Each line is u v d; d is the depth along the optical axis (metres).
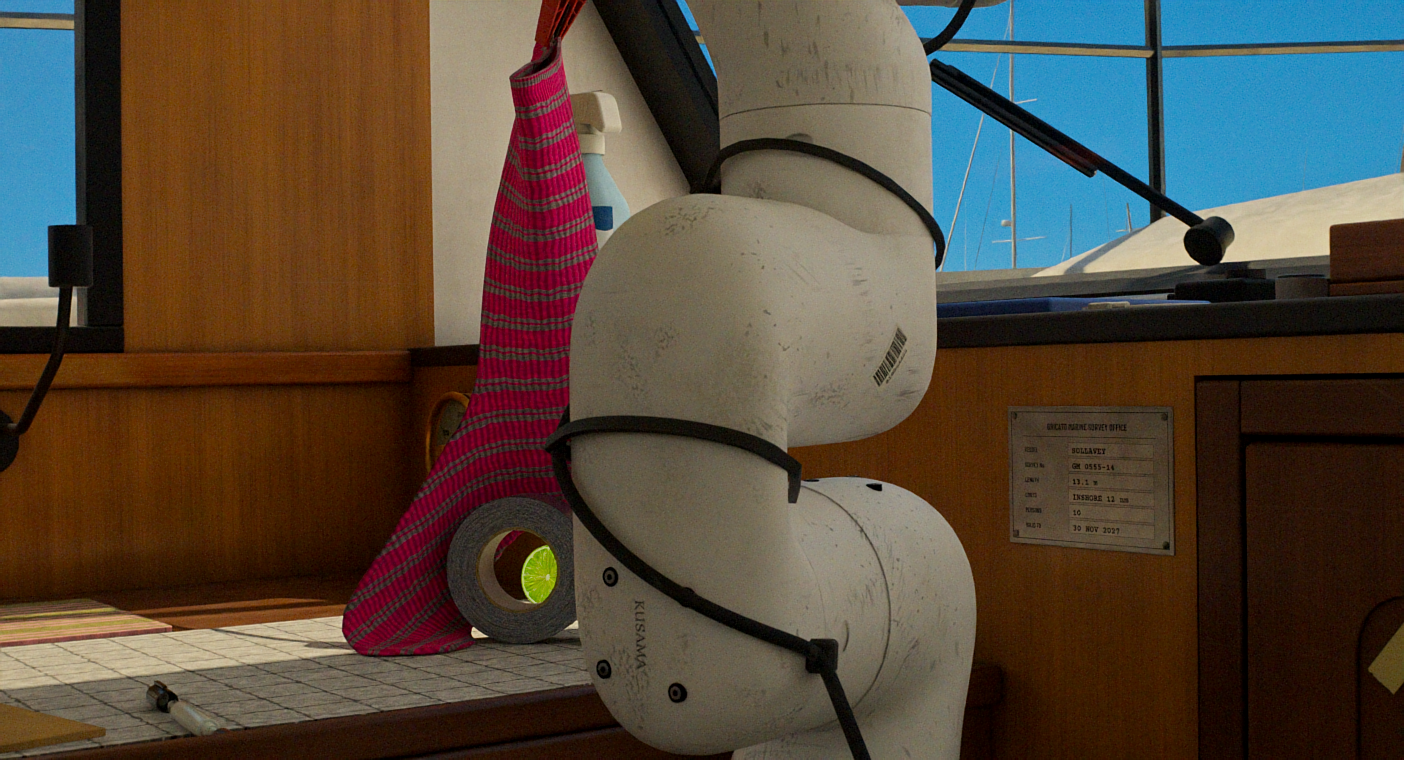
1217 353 0.961
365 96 1.741
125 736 0.890
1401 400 0.864
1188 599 0.980
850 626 0.627
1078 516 1.045
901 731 0.674
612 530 0.618
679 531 0.600
